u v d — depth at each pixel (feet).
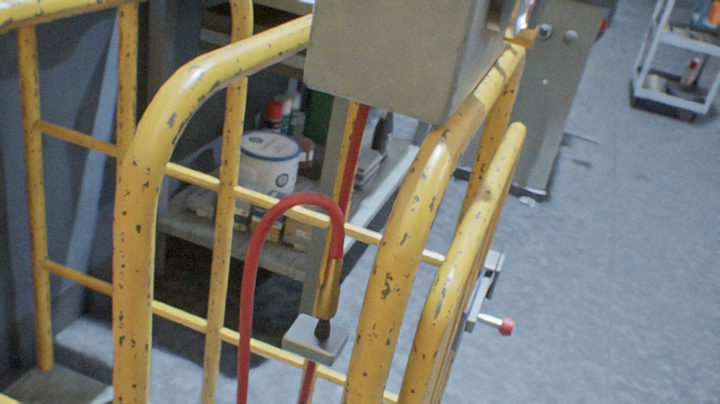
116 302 1.826
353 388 1.670
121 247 1.726
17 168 4.472
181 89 1.726
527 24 2.260
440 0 1.528
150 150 1.667
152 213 1.717
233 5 3.325
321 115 7.918
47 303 4.820
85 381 5.065
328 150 5.160
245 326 1.958
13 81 4.206
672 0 13.264
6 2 1.974
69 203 5.101
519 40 2.271
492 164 2.465
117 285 1.796
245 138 6.761
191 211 6.221
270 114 7.183
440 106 1.628
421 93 1.631
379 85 1.657
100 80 4.996
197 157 6.800
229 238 4.028
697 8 24.236
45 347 4.981
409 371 1.758
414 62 1.605
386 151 7.967
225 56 1.891
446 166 1.599
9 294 4.783
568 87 8.683
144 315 1.855
